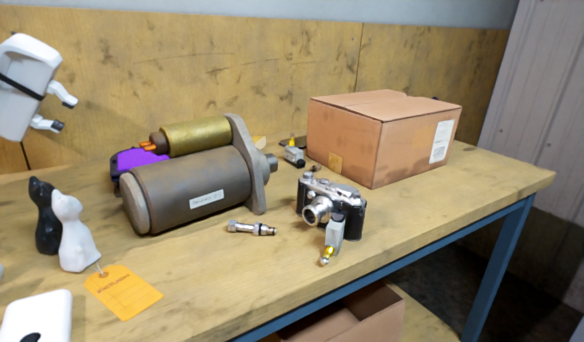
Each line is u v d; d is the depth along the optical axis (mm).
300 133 1111
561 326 1579
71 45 728
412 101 864
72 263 466
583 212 1575
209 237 570
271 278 488
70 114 775
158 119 887
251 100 1016
